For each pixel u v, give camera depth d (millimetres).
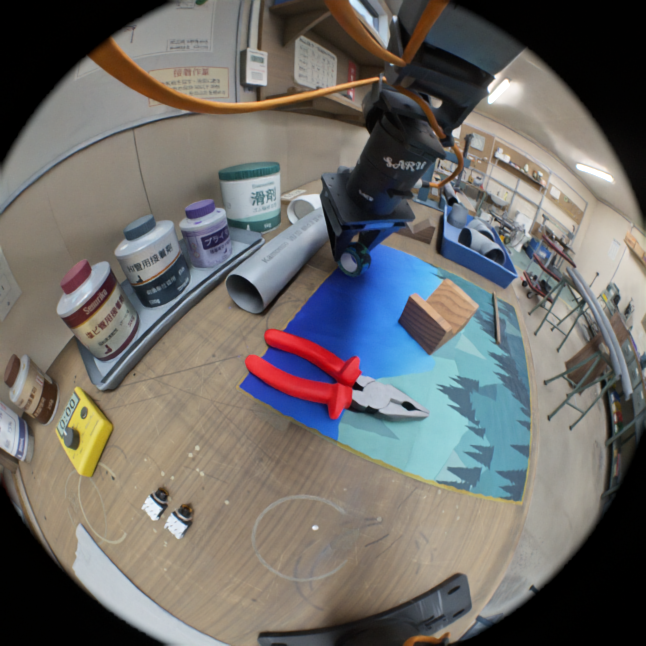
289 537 111
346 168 716
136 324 226
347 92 561
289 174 608
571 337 1341
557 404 858
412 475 142
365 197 185
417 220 520
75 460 90
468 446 153
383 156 136
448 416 176
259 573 84
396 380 206
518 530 69
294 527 117
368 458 156
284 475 147
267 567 89
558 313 1633
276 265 246
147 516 98
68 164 97
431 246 414
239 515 120
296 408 186
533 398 175
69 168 103
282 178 590
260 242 341
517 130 1457
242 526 114
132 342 217
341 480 145
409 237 431
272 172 331
